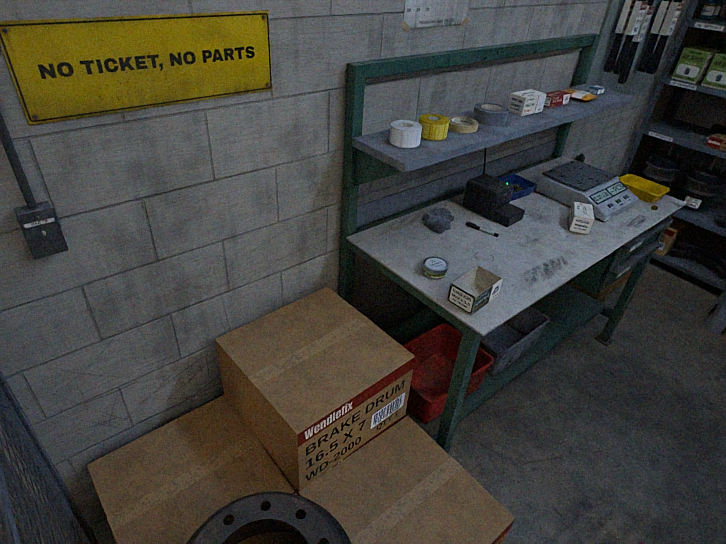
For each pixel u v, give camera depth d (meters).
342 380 1.444
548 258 1.729
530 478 1.996
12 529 0.751
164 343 1.536
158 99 1.155
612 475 2.030
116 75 1.073
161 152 1.228
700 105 3.219
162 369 1.584
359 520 1.392
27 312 1.208
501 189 1.893
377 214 1.872
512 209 1.930
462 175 2.117
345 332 1.616
